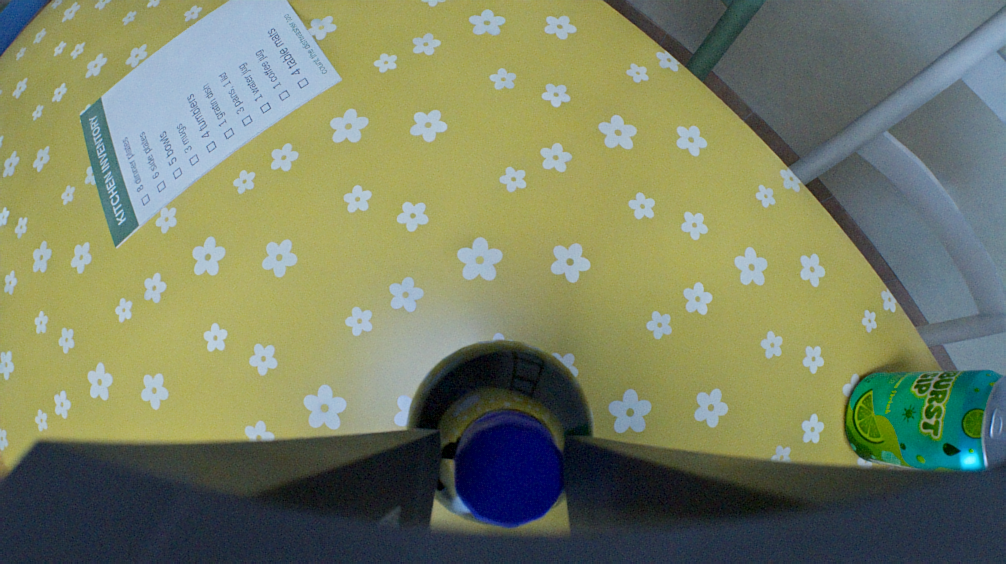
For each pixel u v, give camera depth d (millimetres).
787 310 266
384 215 264
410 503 69
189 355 241
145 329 242
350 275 256
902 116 337
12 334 232
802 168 486
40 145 262
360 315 252
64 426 224
